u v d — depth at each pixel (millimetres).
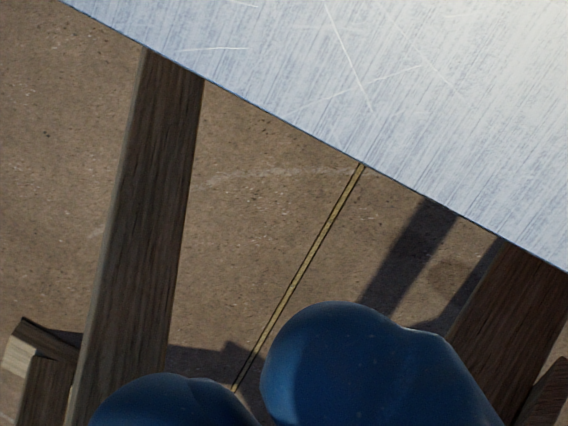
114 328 1056
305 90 439
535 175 428
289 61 433
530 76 403
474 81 412
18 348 1925
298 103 444
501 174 433
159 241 1137
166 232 1147
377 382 139
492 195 440
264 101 449
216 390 153
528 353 1142
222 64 445
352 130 443
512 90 409
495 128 421
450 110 423
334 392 138
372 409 138
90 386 1010
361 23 413
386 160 446
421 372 140
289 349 140
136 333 1060
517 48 398
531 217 440
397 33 411
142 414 147
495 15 393
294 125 451
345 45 421
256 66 440
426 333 146
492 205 443
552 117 410
